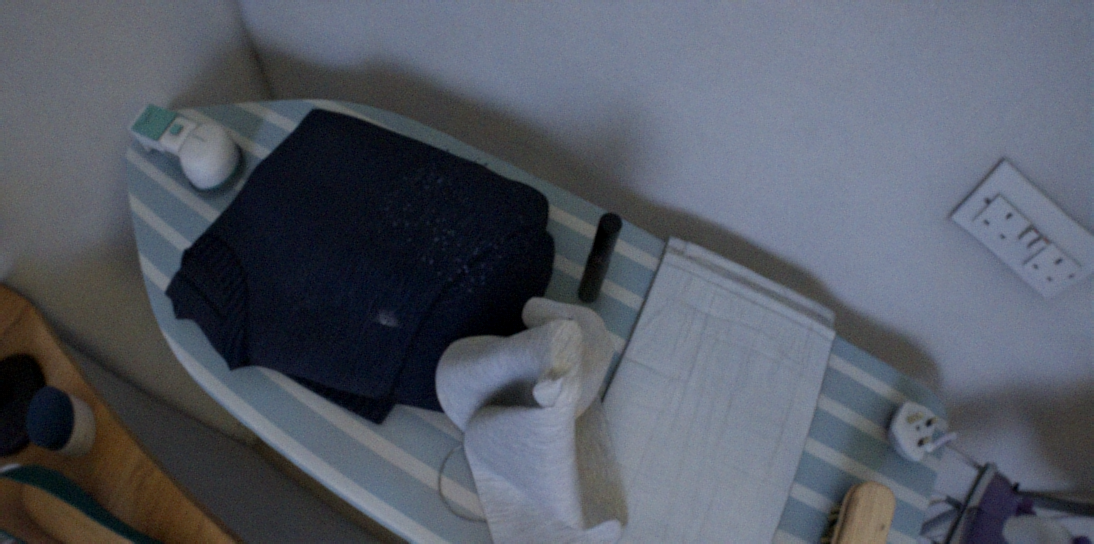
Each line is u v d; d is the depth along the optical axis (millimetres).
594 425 431
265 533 568
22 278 462
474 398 398
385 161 444
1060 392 410
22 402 392
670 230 599
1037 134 258
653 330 467
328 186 436
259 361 413
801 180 443
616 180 577
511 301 426
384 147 454
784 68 364
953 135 314
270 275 425
